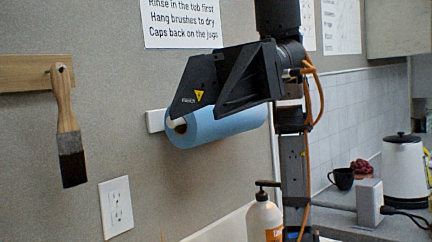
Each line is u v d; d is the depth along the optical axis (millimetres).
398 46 1789
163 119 853
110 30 761
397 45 1791
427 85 2467
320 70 1499
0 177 609
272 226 915
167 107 878
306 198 782
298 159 797
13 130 623
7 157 617
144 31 825
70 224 699
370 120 1914
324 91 1508
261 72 417
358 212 1125
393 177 1252
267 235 914
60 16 683
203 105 475
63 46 687
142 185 824
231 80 398
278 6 483
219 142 1024
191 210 941
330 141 1553
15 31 626
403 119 2365
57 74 608
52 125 672
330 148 1553
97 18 739
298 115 800
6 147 616
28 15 641
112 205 759
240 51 454
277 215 927
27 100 640
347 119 1688
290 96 772
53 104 673
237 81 395
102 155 748
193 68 465
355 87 1758
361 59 1838
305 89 667
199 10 958
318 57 1484
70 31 697
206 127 790
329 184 1542
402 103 2346
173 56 892
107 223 752
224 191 1041
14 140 625
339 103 1621
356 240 1094
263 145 1190
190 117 778
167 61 878
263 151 1190
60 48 683
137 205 814
